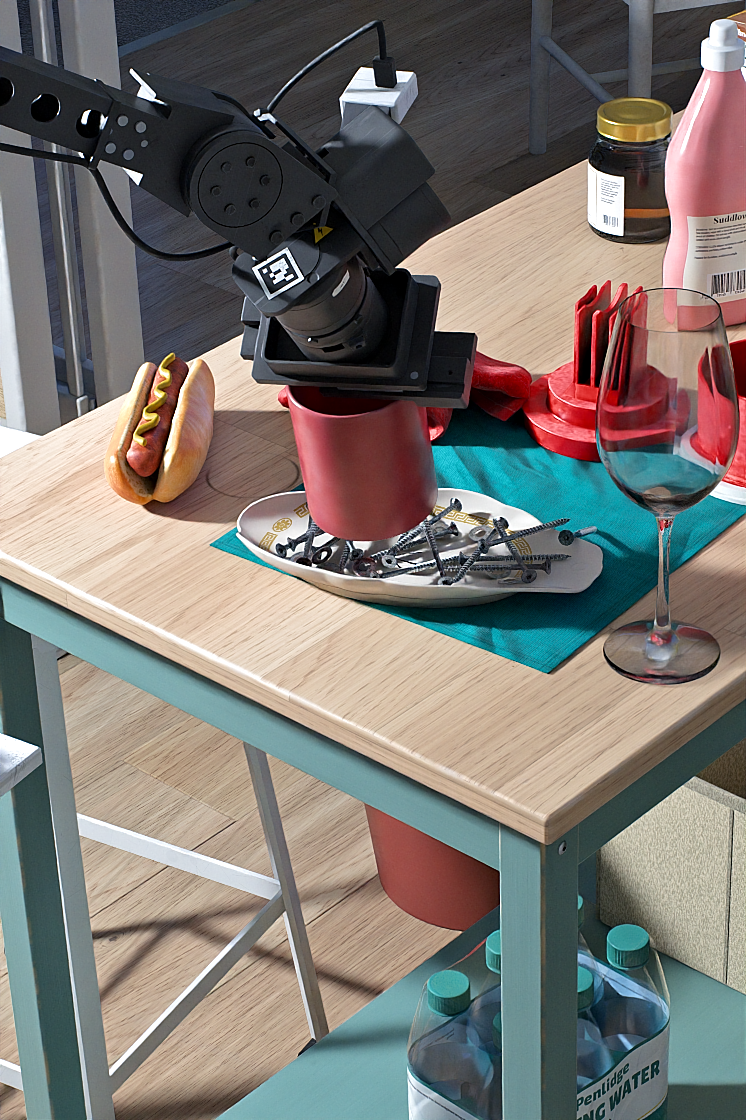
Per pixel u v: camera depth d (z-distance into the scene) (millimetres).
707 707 1622
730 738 1711
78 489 1860
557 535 1753
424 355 1619
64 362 3302
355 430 1642
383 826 2808
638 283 2099
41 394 3123
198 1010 2747
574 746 1588
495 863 1619
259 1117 2265
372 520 1687
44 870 2000
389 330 1628
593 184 2149
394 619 1709
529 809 1539
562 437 1862
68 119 1450
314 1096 2284
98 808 3040
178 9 5165
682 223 1989
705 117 1949
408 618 1707
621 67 4844
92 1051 2308
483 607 1714
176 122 1475
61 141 1454
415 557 1758
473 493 1785
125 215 3129
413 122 4666
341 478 1668
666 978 2396
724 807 2291
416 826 1656
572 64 4302
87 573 1767
